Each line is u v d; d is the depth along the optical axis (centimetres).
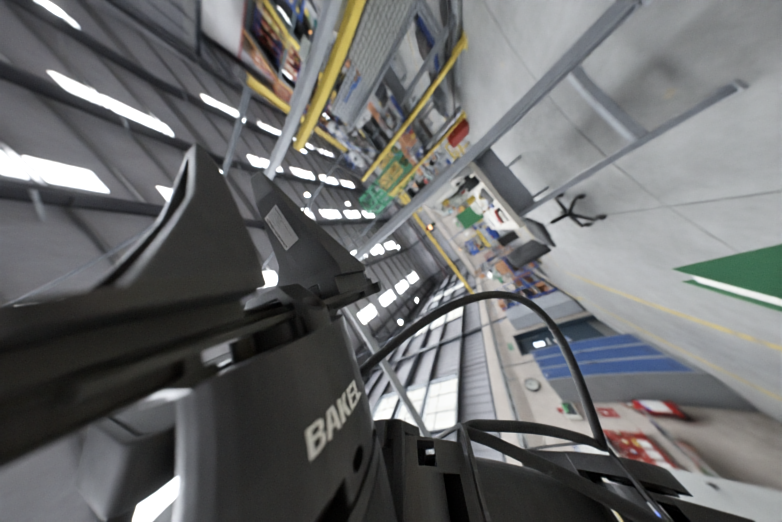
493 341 601.4
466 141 400.4
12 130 845.3
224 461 5.5
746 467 271.1
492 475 14.8
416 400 655.0
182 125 1381.1
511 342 586.4
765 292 42.4
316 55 146.3
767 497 229.0
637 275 228.6
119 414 9.7
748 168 110.6
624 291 280.7
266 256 1189.6
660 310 253.5
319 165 2311.5
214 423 5.6
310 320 7.1
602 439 18.9
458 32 207.7
